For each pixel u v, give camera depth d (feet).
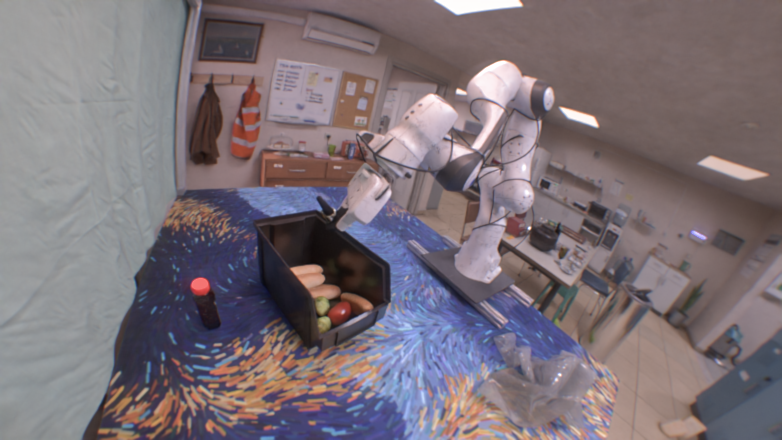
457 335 2.025
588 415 1.164
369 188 1.307
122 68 1.060
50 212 0.573
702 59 1.610
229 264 2.190
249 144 6.689
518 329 2.174
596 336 4.884
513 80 1.617
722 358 4.122
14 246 0.369
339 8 5.469
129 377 0.842
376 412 1.248
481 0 3.459
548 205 13.205
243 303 1.813
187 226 2.524
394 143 1.404
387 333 1.930
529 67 6.232
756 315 3.697
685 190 6.704
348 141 8.542
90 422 1.072
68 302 0.619
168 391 0.906
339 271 2.206
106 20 0.706
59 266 0.608
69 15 0.447
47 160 0.534
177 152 2.966
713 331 4.440
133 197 1.594
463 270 2.786
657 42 1.966
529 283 8.608
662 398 3.258
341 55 7.200
